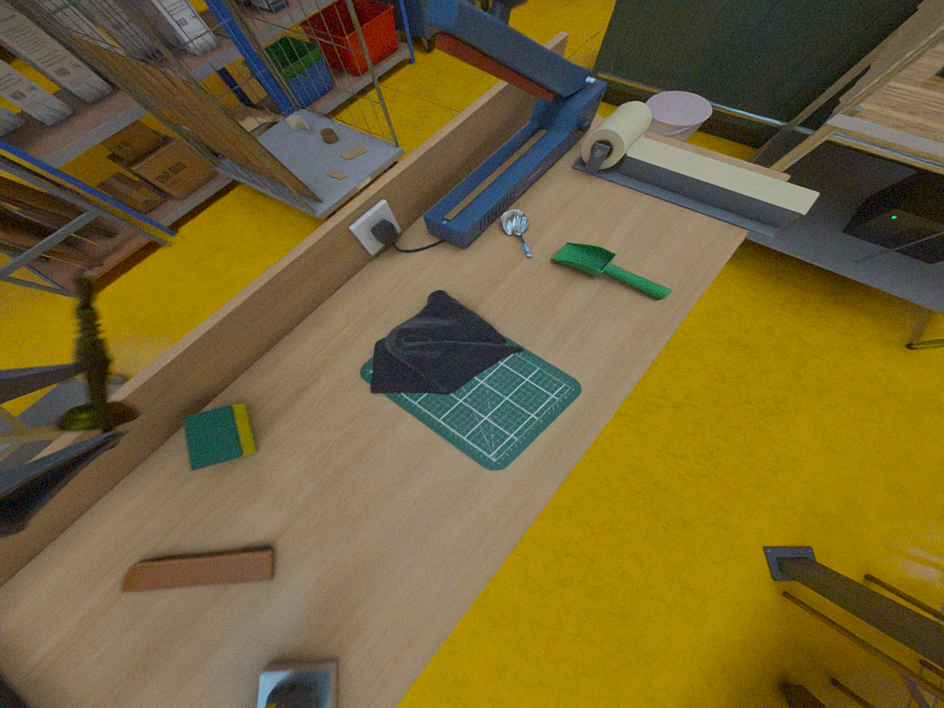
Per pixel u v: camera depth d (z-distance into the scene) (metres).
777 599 1.032
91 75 1.199
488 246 0.511
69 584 0.375
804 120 1.471
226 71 1.649
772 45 1.303
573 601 1.054
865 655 0.976
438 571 0.363
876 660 0.970
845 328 1.330
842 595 0.867
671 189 0.524
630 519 1.127
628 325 0.455
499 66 0.312
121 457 0.384
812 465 1.160
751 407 1.239
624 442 1.215
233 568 0.363
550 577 1.079
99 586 0.373
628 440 1.217
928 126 0.740
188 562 0.366
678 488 1.154
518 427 0.411
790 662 0.978
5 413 0.884
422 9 1.812
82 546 0.388
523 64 0.327
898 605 0.818
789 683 0.961
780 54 1.315
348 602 0.357
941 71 0.787
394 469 0.402
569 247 0.492
